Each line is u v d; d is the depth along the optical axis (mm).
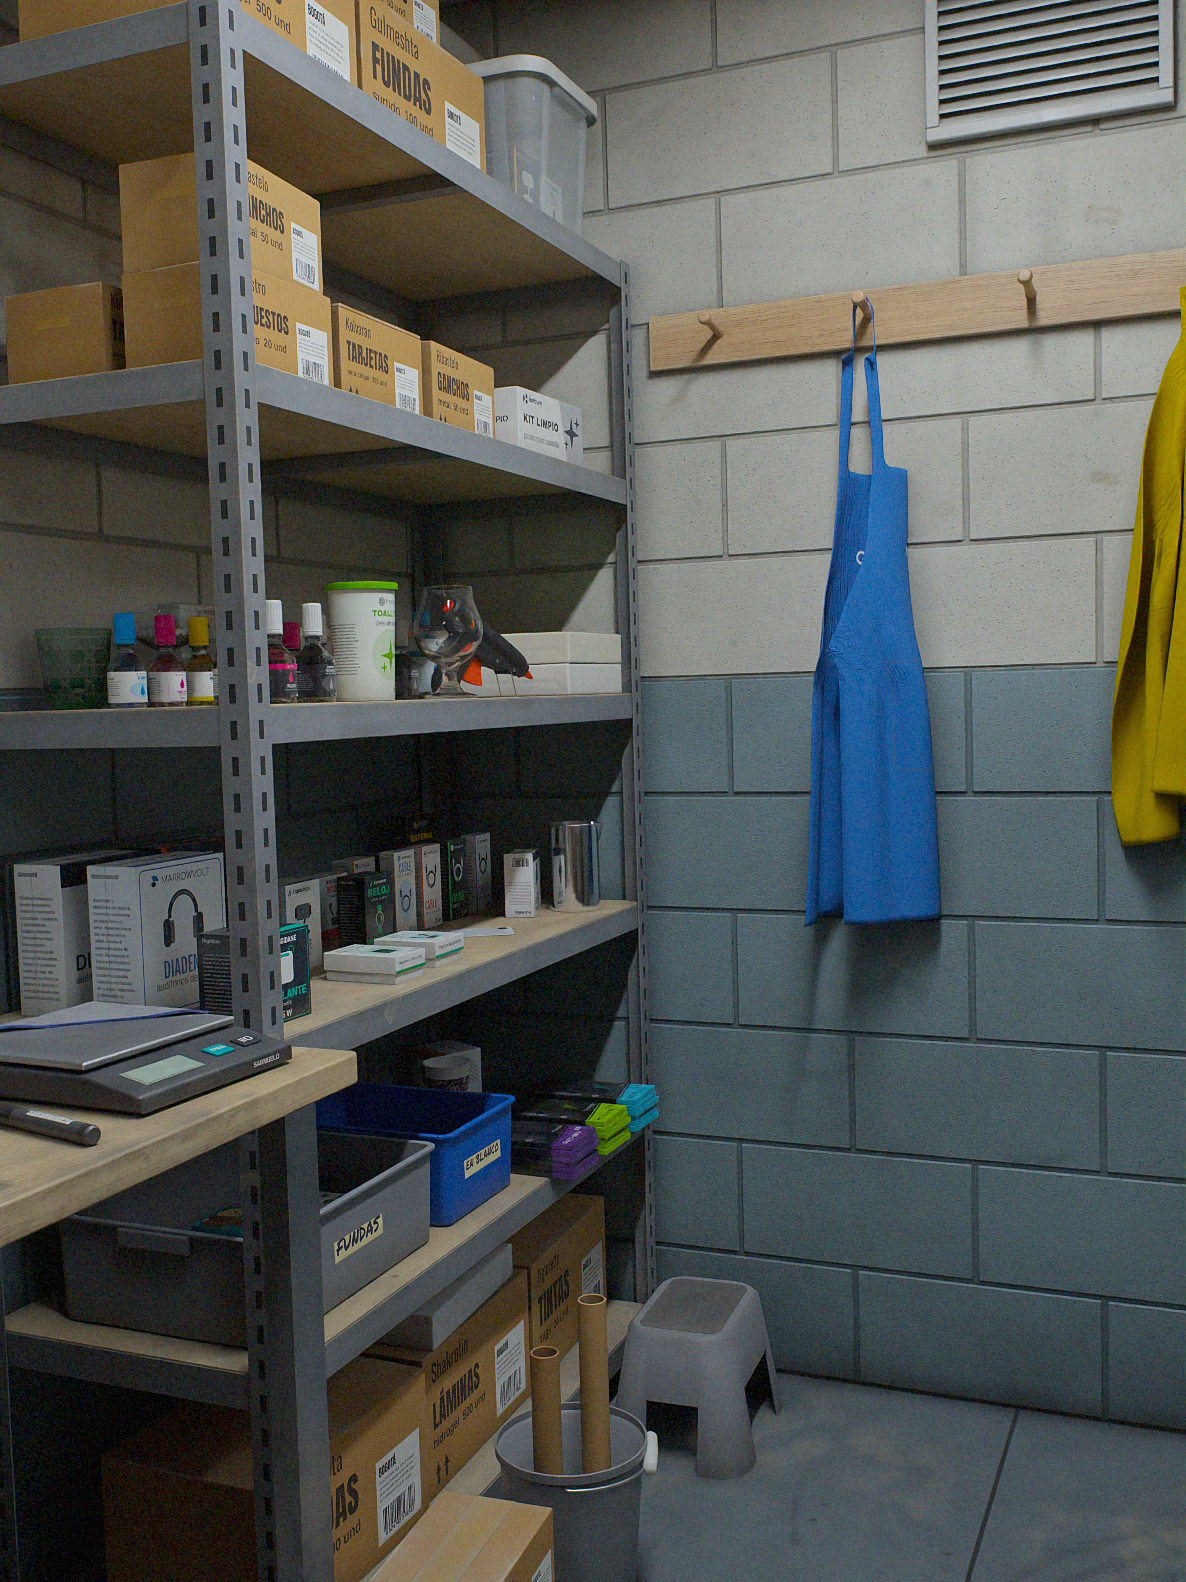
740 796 2580
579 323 2628
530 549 2695
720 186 2515
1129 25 2249
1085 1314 2415
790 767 2538
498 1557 1661
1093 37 2260
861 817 2368
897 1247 2526
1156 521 2256
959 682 2421
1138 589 2192
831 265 2453
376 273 2526
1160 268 2247
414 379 1990
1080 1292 2416
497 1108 2178
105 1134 1174
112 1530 1792
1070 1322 2425
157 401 1592
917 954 2478
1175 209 2251
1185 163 2241
